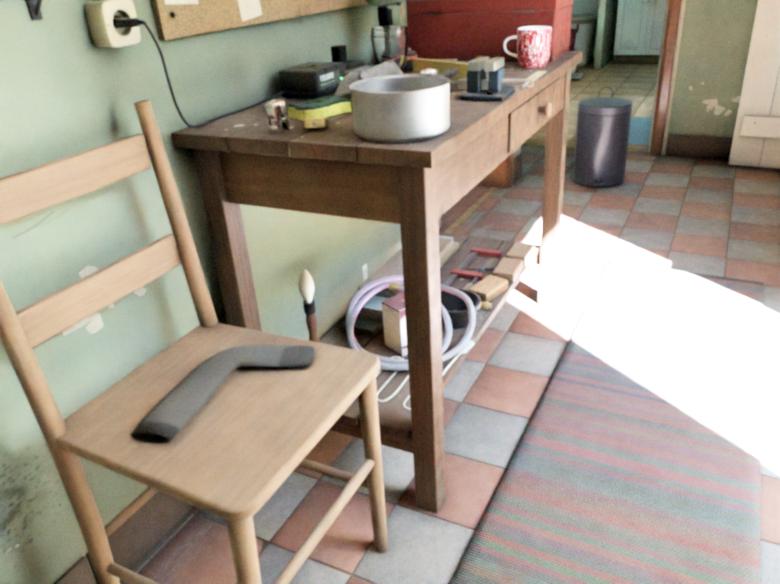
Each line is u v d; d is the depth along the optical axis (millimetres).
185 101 1257
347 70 1565
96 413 1020
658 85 3487
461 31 1782
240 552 861
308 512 1428
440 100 1049
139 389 1072
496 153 1387
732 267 2362
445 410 1719
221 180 1266
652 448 1535
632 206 2965
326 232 1799
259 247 1539
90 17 1035
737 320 2022
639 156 3648
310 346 1138
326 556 1319
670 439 1558
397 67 1398
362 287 1769
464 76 1561
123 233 1173
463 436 1622
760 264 2370
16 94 957
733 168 3364
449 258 2092
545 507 1392
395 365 1523
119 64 1109
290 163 1182
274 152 1138
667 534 1311
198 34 1240
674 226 2730
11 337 902
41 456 1094
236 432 958
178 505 1413
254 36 1405
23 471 1067
